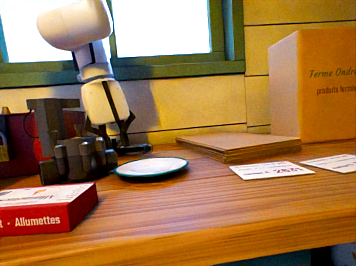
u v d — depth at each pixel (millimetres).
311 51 486
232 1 698
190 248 175
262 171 313
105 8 413
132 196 265
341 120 514
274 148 415
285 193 234
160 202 239
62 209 187
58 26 403
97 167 355
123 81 694
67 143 325
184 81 719
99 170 362
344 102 510
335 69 498
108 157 372
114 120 526
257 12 724
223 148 396
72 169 329
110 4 728
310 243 188
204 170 354
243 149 393
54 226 189
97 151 355
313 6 746
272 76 591
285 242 185
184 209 217
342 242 192
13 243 181
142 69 686
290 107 529
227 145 426
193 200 237
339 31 489
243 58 722
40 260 161
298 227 185
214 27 775
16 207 191
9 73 709
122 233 181
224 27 777
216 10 769
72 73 661
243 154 401
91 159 342
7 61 723
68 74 660
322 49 489
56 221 189
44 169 310
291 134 535
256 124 766
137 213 217
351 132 520
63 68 727
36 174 430
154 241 170
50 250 166
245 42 731
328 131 513
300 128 504
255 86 751
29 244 177
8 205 197
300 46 482
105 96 509
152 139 726
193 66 705
